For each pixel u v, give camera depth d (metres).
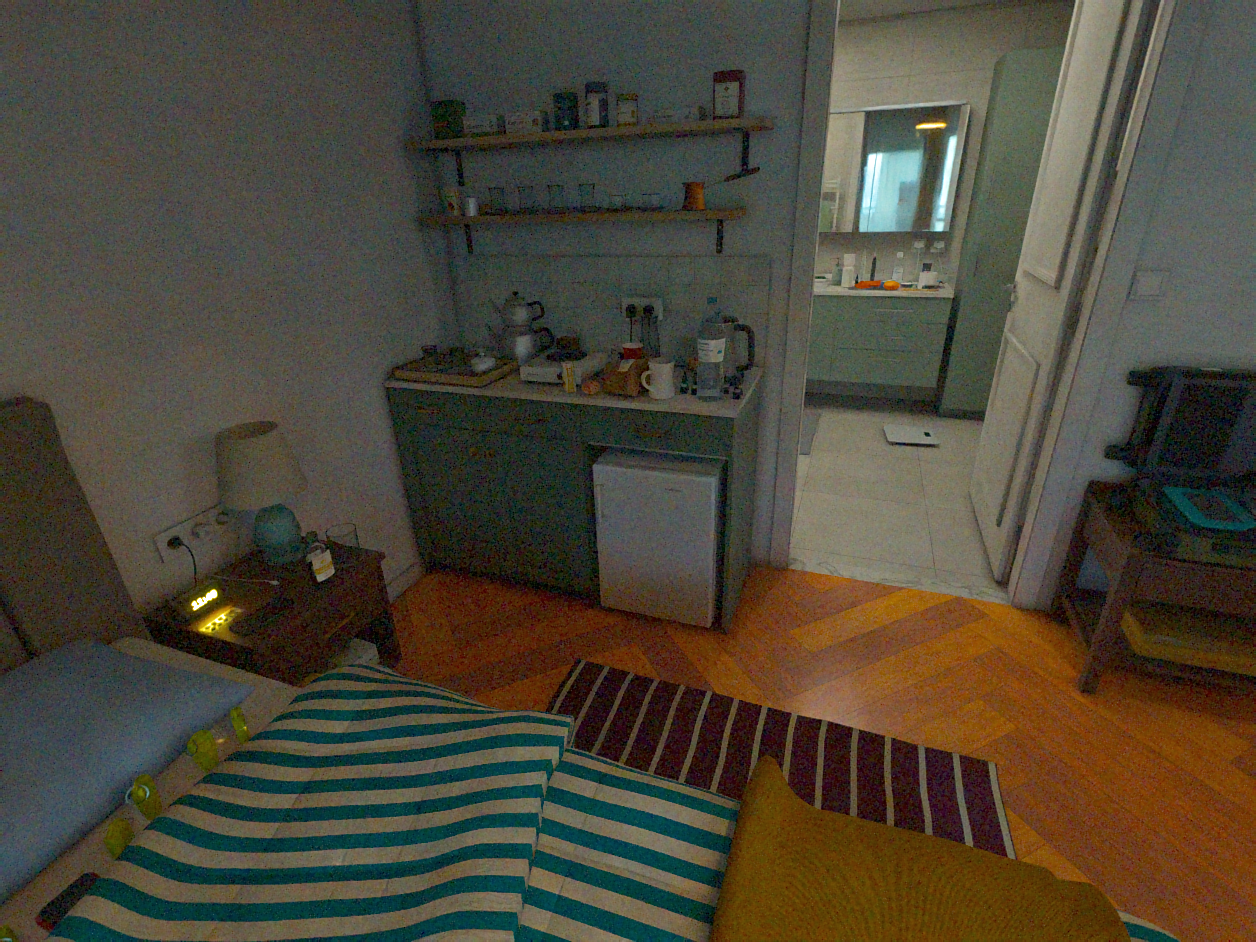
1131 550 1.764
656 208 2.119
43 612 1.338
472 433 2.289
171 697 1.127
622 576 2.302
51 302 1.358
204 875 0.875
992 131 3.526
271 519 1.736
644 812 0.966
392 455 2.439
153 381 1.575
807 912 0.815
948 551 2.731
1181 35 1.603
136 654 1.389
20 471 1.273
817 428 4.156
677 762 1.767
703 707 1.945
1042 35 3.587
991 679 2.026
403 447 2.439
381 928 0.805
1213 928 1.340
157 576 1.640
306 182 1.929
